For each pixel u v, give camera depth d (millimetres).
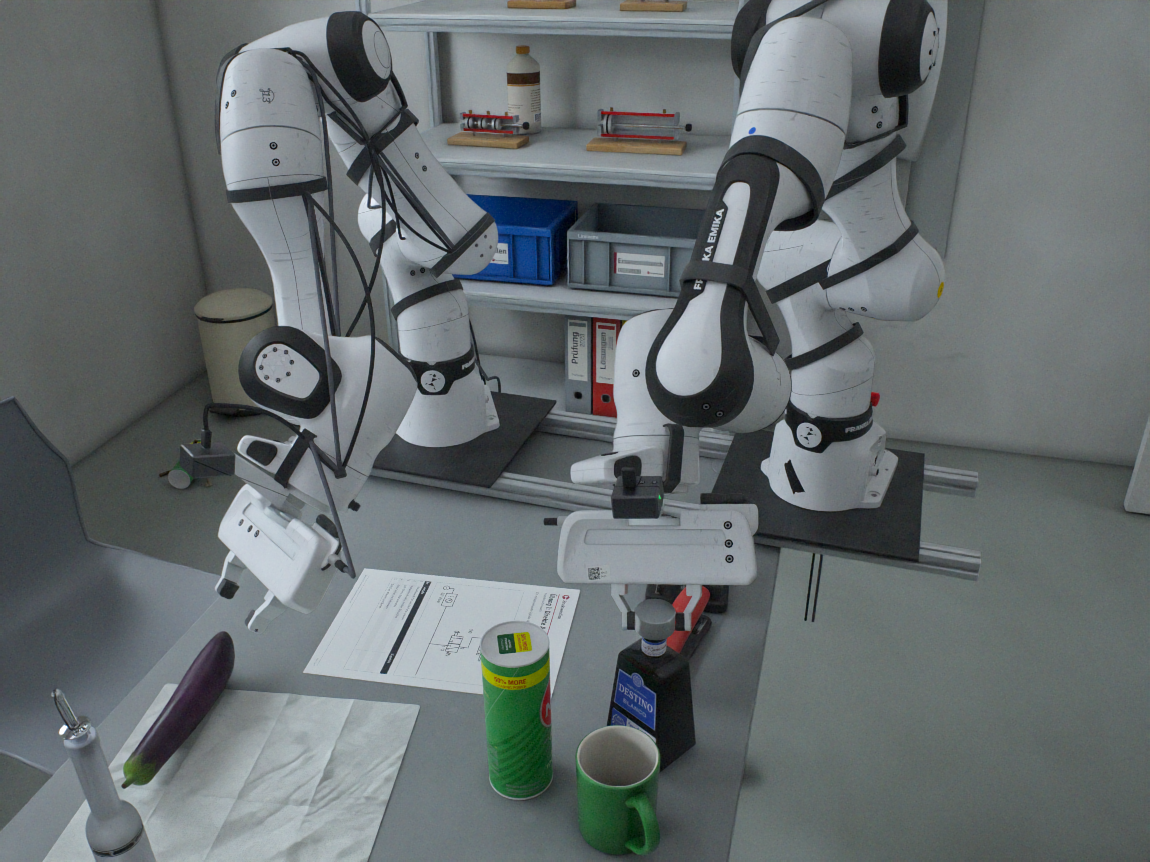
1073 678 2196
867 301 1253
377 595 1306
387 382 1049
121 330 3210
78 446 3082
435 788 1023
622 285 2777
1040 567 2562
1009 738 2042
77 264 2984
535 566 1361
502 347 3407
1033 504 2826
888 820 1865
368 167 1335
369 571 1353
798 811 1888
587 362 2935
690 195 2994
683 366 886
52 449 1741
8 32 2622
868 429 1390
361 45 1142
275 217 1096
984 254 2842
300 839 964
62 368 2976
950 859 1785
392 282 1502
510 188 3137
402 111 1313
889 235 1213
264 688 1154
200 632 1243
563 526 1023
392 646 1217
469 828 978
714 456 1612
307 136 1089
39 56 2736
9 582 1698
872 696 2158
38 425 2909
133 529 2754
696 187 2504
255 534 1067
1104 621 2367
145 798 1009
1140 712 2098
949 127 2706
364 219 1501
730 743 1074
